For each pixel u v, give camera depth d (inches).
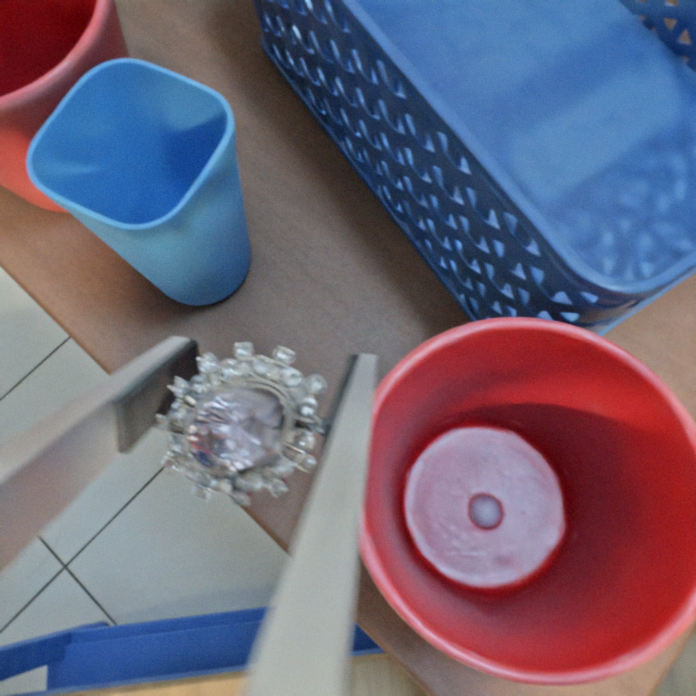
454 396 9.41
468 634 7.09
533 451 10.54
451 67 13.30
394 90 8.78
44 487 3.10
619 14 13.66
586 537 9.39
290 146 13.04
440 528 10.17
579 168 12.41
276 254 12.22
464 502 10.26
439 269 11.66
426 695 12.84
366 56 8.84
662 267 11.66
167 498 39.09
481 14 13.76
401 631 9.97
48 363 42.22
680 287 11.78
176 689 12.99
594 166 12.42
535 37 13.51
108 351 11.65
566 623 7.73
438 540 10.12
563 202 12.17
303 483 10.77
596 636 7.08
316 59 11.05
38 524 3.08
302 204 12.58
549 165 12.45
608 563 8.42
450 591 9.39
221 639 31.01
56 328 43.04
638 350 11.40
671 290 11.77
